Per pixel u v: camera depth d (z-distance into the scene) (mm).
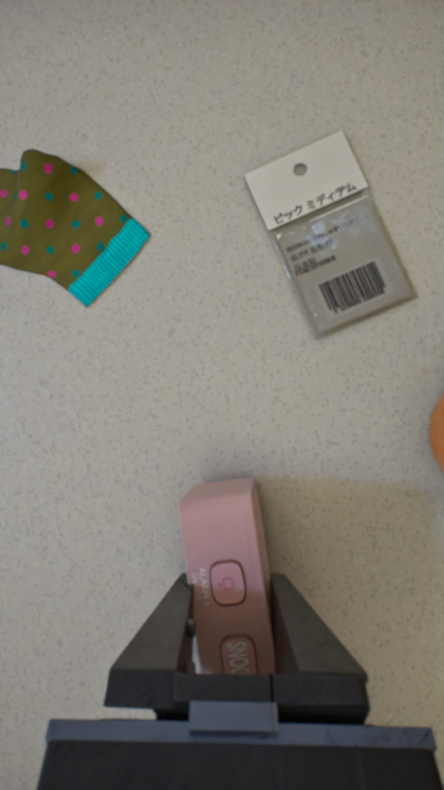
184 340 301
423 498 281
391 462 284
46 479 307
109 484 302
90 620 300
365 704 135
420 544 280
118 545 300
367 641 281
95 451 304
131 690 143
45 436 308
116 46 316
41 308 313
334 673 145
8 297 316
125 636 297
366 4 299
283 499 290
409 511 282
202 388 299
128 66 314
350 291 287
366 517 284
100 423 305
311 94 300
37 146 319
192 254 304
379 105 295
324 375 291
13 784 300
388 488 284
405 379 286
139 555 298
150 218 308
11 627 305
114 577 299
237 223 301
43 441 308
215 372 298
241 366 297
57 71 320
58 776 128
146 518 299
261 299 297
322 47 301
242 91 305
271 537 290
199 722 132
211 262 302
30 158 293
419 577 280
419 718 276
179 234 305
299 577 287
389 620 280
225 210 303
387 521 283
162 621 182
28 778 299
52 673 301
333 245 289
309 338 293
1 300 316
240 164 303
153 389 302
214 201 304
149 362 303
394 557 282
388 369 287
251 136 303
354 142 296
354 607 283
